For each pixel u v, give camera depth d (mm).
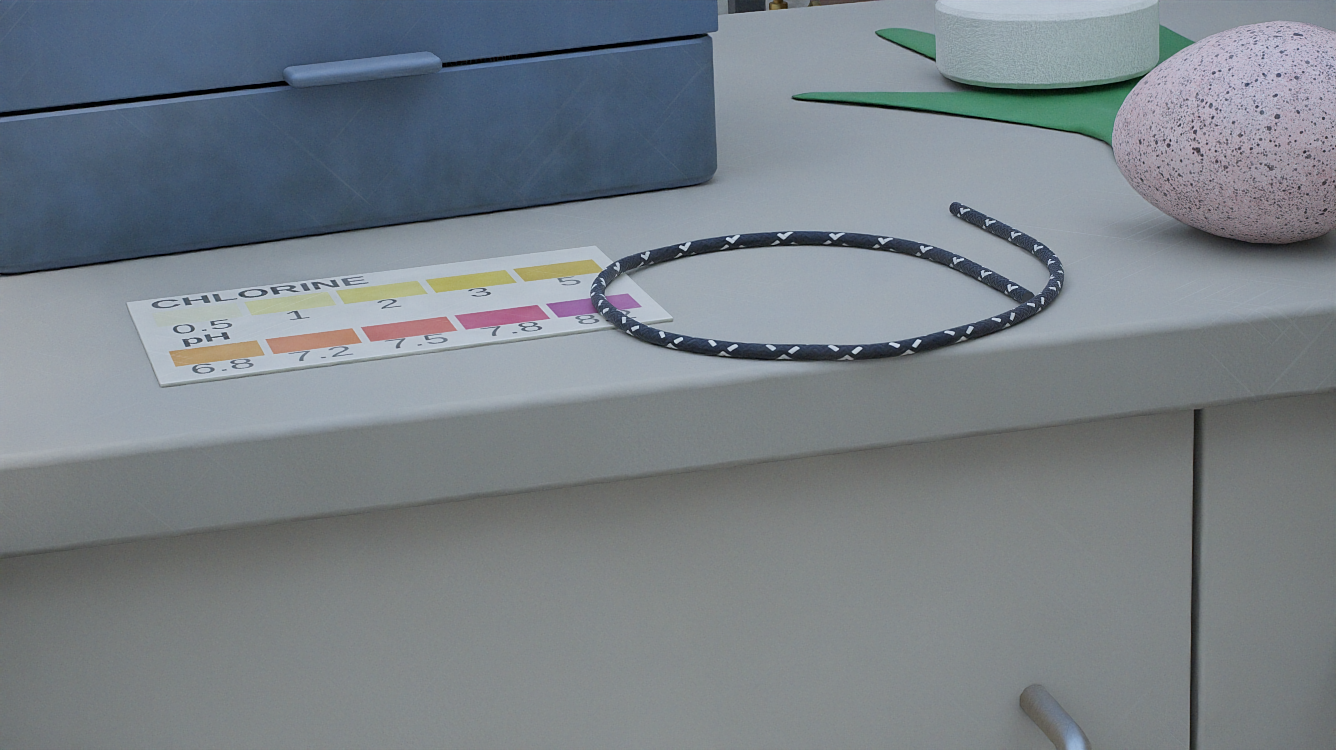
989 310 716
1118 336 699
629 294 739
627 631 712
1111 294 724
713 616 716
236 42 787
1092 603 742
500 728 711
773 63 1014
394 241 804
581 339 707
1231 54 739
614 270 750
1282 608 756
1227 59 739
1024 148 877
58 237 785
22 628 673
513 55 844
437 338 709
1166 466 735
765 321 715
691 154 843
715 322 716
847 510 717
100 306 753
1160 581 745
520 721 712
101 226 788
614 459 676
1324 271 736
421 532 691
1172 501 739
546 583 703
